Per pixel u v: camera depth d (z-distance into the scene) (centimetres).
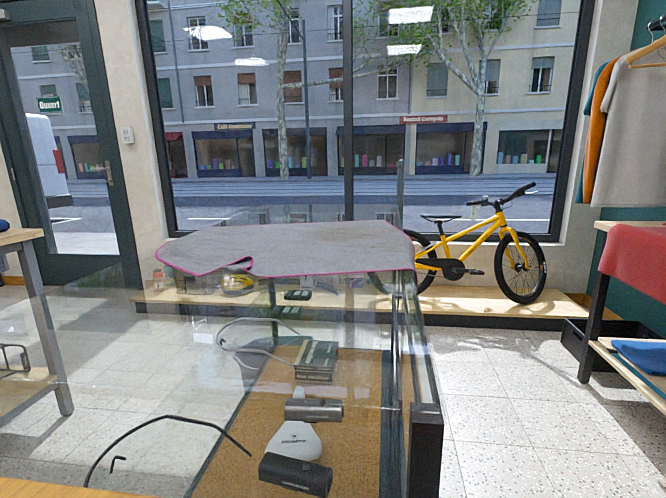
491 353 206.5
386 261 53.5
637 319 212.4
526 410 160.1
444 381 181.9
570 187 253.4
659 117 159.8
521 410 160.2
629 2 216.9
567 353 204.6
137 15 267.5
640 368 147.8
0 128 297.3
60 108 285.8
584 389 173.3
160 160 295.8
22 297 308.1
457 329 235.6
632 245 133.8
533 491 121.6
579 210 252.6
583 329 209.7
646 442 140.9
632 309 216.9
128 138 280.5
